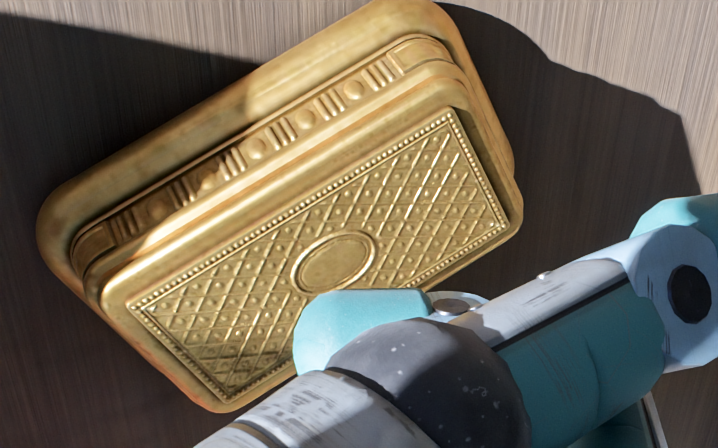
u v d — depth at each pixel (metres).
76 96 0.208
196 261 0.205
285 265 0.215
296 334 0.162
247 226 0.207
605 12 0.258
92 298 0.205
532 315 0.113
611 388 0.118
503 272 0.298
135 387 0.260
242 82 0.215
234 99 0.213
